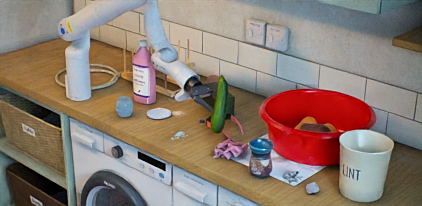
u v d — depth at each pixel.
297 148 2.259
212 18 2.907
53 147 3.050
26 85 2.948
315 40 2.576
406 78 2.358
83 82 2.770
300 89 2.521
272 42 2.684
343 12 2.452
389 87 2.406
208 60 2.988
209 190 2.370
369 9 2.025
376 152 2.143
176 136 2.498
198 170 2.309
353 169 2.043
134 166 2.630
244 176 2.232
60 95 2.846
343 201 2.092
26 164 3.212
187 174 2.425
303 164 2.304
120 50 3.359
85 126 2.779
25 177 3.536
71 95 2.795
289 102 2.513
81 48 2.724
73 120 2.827
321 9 2.514
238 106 2.743
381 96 2.440
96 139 2.752
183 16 3.024
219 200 2.350
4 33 3.318
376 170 2.031
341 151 2.071
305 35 2.600
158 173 2.539
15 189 3.433
